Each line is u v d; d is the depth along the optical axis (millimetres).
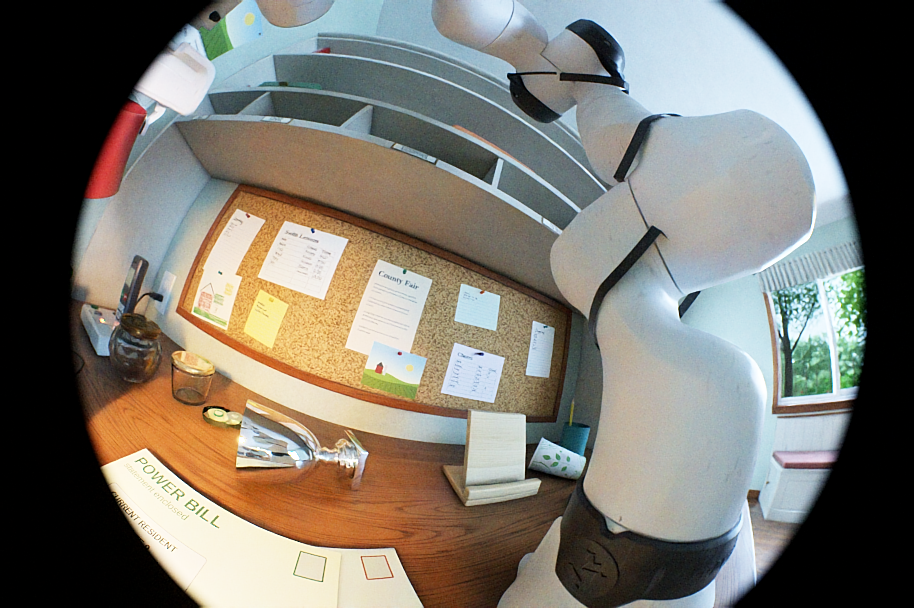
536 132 449
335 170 286
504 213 342
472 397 473
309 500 116
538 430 553
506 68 611
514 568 91
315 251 376
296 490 119
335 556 61
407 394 413
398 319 435
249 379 272
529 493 239
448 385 455
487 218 366
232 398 194
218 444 92
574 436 407
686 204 62
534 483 246
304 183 317
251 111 139
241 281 284
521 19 85
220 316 247
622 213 105
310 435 163
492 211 344
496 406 496
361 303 407
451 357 470
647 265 98
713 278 68
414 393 419
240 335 270
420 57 360
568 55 117
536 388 560
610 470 65
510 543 130
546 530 150
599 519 51
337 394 361
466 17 80
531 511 196
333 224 402
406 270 450
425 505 186
